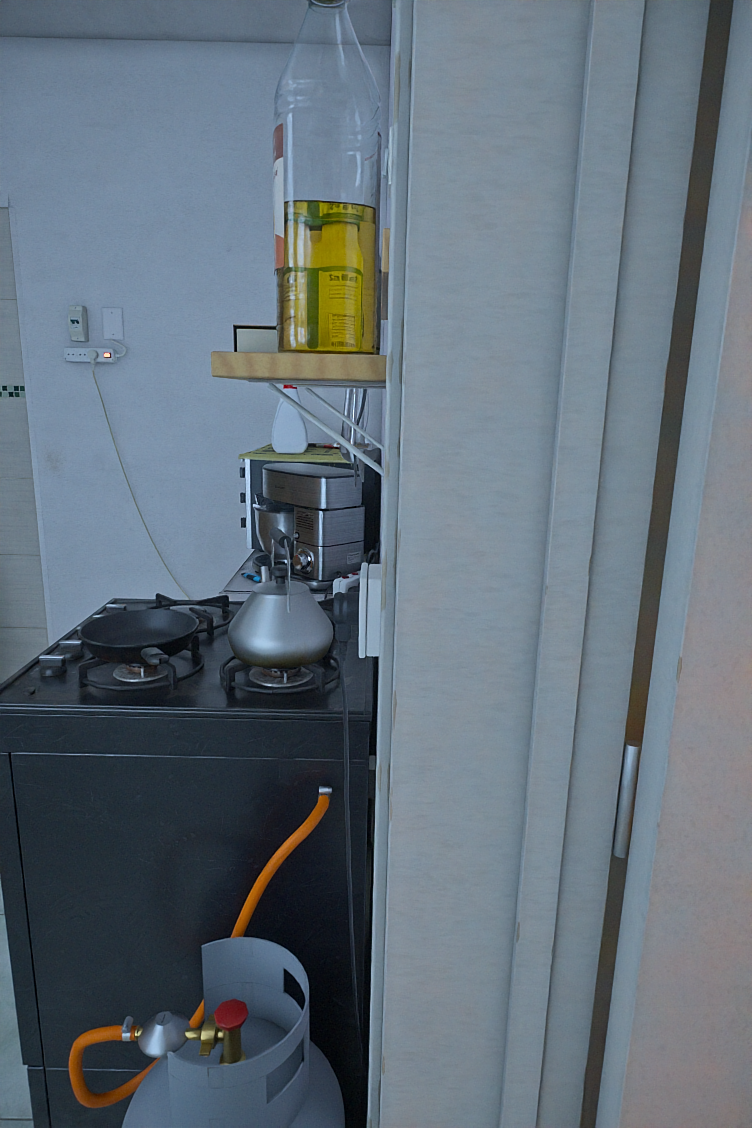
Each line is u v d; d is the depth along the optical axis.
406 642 0.485
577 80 0.404
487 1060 0.569
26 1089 1.377
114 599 1.577
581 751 0.504
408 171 0.433
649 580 0.633
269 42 2.633
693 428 0.427
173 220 2.778
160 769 1.072
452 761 0.506
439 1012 0.558
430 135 0.411
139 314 2.862
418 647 0.486
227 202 2.762
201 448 2.988
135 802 1.085
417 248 0.426
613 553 0.470
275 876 1.115
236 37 2.600
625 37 0.390
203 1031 0.916
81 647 1.242
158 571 3.116
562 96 0.406
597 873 0.528
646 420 0.449
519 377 0.443
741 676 0.445
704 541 0.423
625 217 0.421
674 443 0.605
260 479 2.337
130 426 2.967
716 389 0.402
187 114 2.689
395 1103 0.580
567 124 0.409
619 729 0.500
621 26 0.389
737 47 0.384
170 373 2.916
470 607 0.479
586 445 0.443
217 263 2.815
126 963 1.155
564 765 0.496
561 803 0.503
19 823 1.094
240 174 2.738
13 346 2.885
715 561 0.426
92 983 1.165
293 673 1.168
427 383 0.444
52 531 3.076
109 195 2.757
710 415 0.407
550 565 0.462
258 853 1.105
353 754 1.064
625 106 0.398
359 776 1.073
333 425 2.963
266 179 2.742
